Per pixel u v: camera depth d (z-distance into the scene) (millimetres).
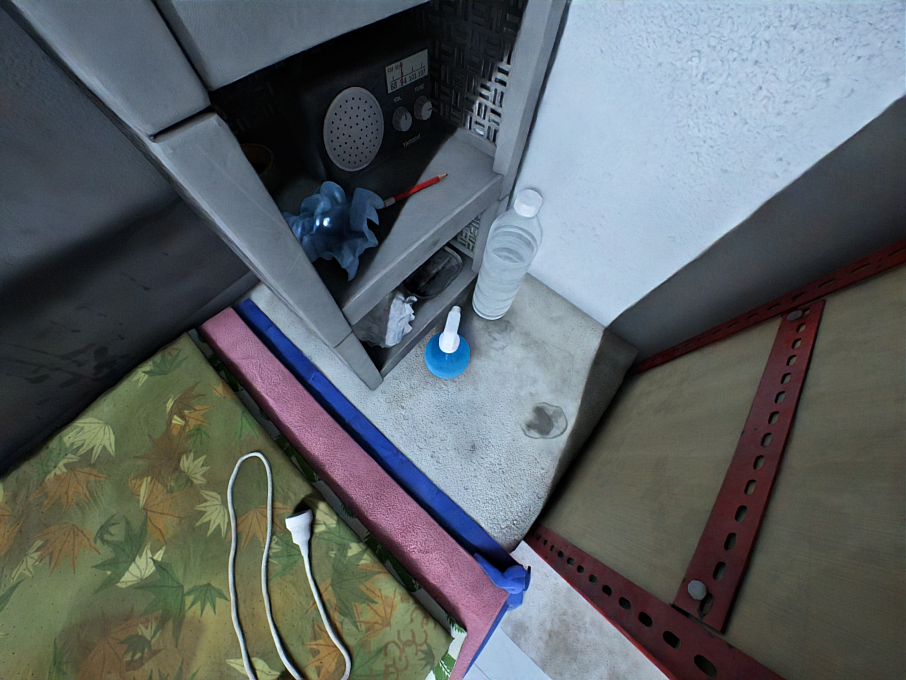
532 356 551
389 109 315
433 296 533
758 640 142
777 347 269
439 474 466
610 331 577
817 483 168
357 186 351
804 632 130
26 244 305
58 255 331
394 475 457
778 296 329
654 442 346
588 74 307
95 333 416
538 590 591
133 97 87
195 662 321
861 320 212
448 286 560
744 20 212
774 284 324
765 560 164
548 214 484
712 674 148
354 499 419
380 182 354
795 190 259
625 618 210
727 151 274
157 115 94
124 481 398
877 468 147
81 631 329
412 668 325
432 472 467
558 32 297
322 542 378
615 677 532
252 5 96
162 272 441
